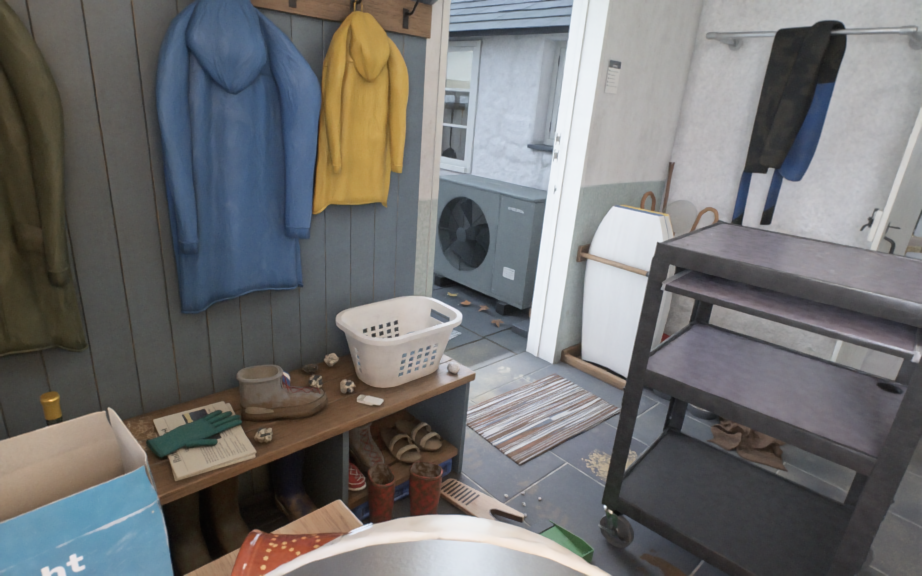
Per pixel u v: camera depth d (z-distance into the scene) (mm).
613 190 2925
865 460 1241
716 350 1759
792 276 1263
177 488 1261
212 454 1364
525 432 2373
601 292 2848
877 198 2567
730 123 2983
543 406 2592
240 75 1307
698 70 3058
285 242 1597
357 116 1633
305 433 1501
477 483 2040
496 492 2000
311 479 1845
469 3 4704
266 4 1402
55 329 1269
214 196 1407
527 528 1840
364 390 1747
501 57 4115
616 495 1732
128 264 1385
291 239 1602
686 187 3228
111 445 407
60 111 1094
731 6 2868
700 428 2529
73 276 1310
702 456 1992
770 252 1481
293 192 1510
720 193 3095
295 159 1479
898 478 1203
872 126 2527
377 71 1573
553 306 2967
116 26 1218
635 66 2706
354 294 1914
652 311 1513
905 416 1170
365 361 1717
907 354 1114
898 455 1193
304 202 1532
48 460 379
